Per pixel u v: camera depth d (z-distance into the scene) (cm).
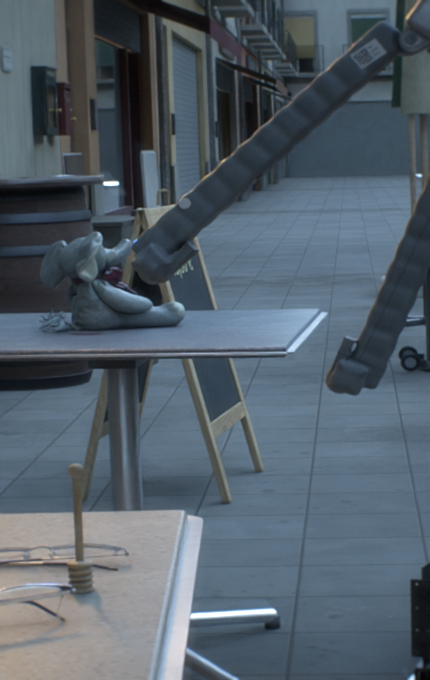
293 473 548.9
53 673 115.5
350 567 423.8
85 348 308.1
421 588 325.9
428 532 459.4
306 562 430.4
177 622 130.8
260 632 368.9
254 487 528.1
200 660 329.7
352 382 131.9
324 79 132.3
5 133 1080.2
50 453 598.2
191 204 133.5
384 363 132.9
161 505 505.2
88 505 508.0
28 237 746.2
